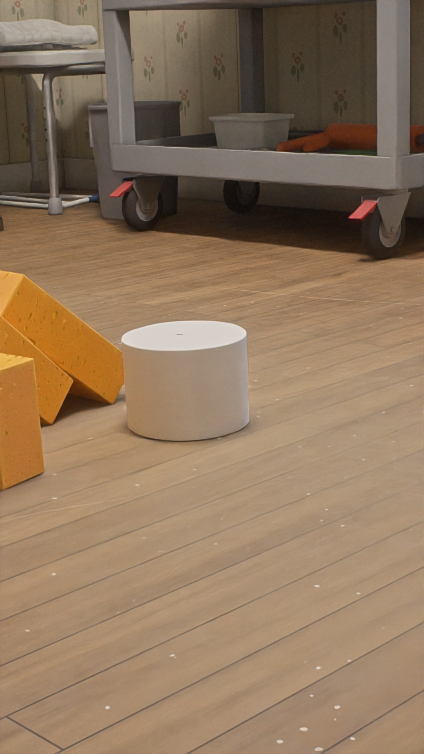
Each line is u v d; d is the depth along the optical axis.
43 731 0.765
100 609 0.927
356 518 1.082
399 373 1.536
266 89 3.057
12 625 0.907
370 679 0.812
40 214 3.118
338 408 1.402
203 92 3.211
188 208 3.121
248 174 2.469
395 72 2.178
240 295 2.040
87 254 2.497
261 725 0.762
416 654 0.842
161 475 1.208
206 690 0.806
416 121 2.766
